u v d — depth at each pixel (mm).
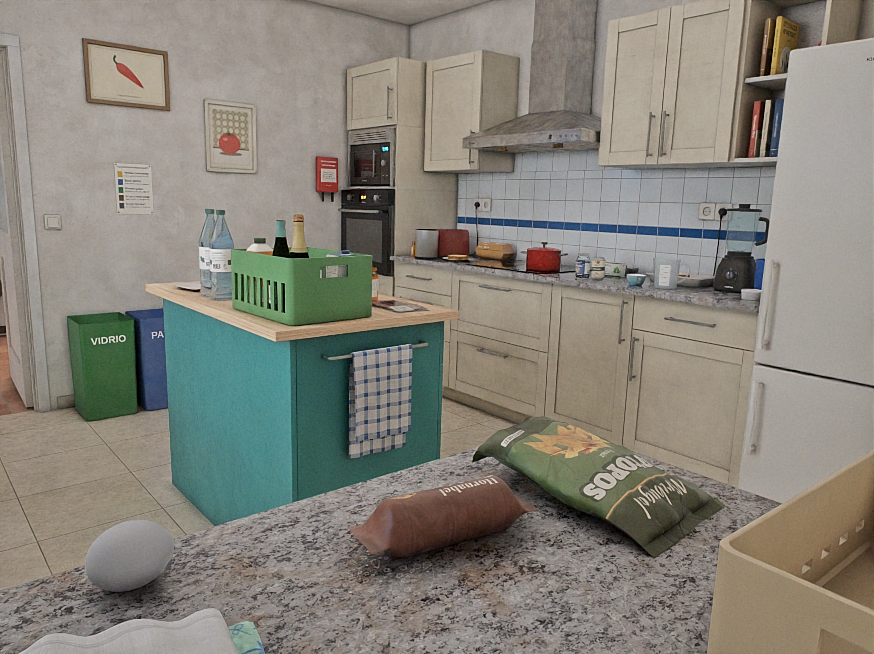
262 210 4512
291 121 4545
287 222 4646
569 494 787
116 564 593
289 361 1930
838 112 2259
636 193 3663
